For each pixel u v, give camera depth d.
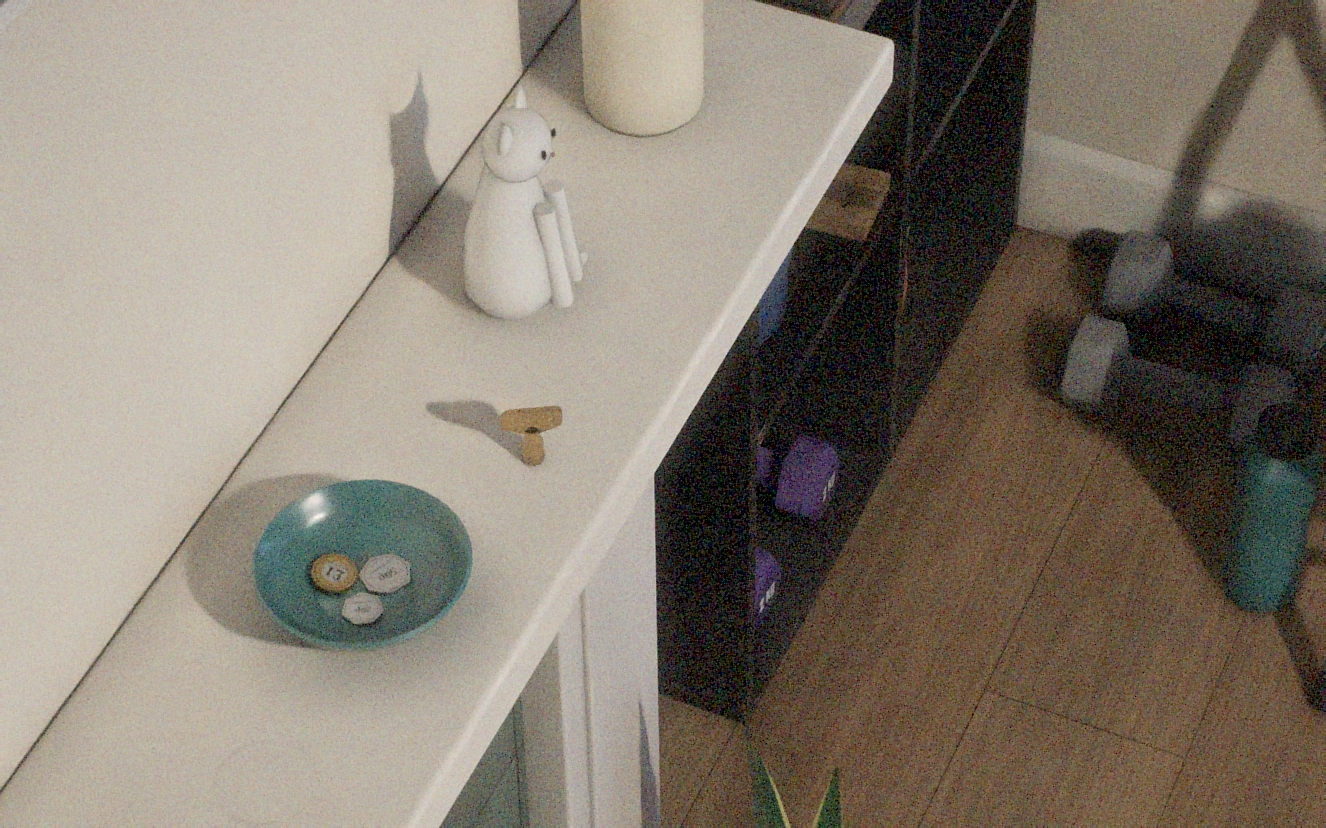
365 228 1.758
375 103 1.722
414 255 1.796
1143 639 2.974
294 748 1.560
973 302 3.267
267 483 1.679
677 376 1.730
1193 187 3.230
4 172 1.383
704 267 1.787
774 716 2.916
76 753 1.559
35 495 1.494
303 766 1.552
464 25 1.804
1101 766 2.874
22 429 1.464
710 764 2.880
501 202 1.711
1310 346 3.145
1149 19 3.123
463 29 1.804
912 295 3.266
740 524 2.722
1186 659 2.957
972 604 3.005
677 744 2.896
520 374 1.732
